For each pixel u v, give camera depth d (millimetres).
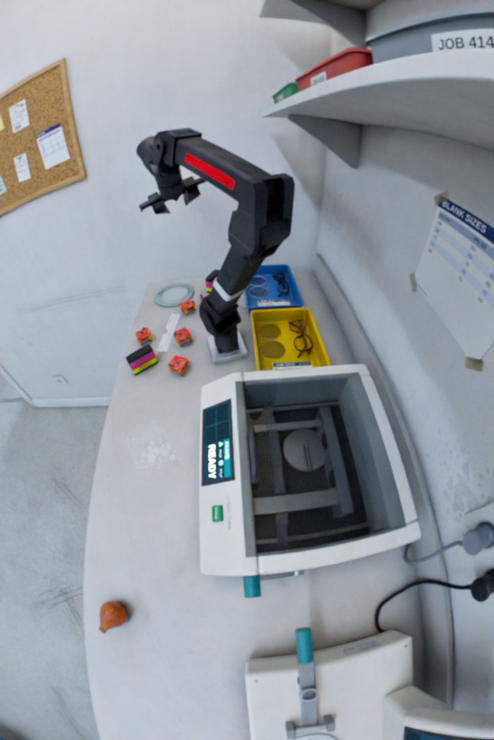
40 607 754
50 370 1344
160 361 675
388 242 446
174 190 469
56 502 1196
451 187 238
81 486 1278
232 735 133
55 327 1101
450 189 241
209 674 234
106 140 537
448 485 311
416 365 413
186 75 415
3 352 1177
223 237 871
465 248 250
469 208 220
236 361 666
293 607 319
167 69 389
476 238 224
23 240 728
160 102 475
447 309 314
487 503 220
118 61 329
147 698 182
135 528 412
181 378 637
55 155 517
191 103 493
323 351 623
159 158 357
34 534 1043
